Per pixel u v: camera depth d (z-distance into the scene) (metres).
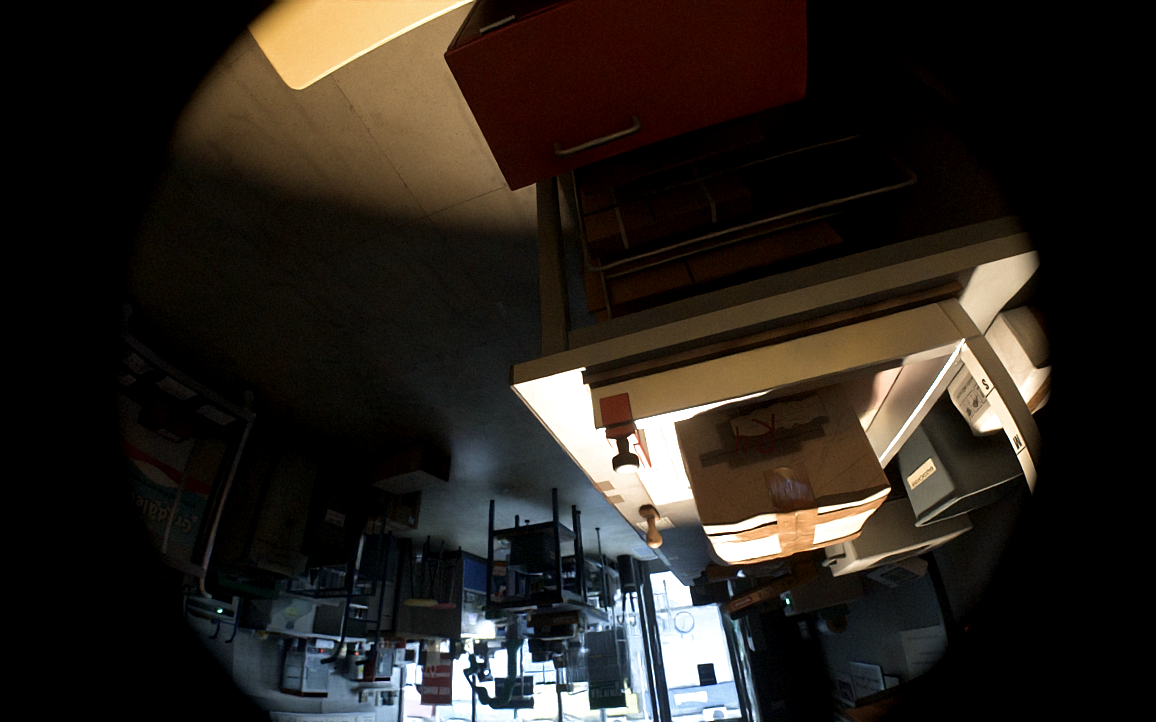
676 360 0.413
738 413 0.453
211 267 1.248
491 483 2.919
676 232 0.860
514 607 2.648
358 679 4.804
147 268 1.200
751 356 0.398
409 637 3.580
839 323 0.383
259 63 0.804
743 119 0.783
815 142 0.957
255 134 0.940
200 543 1.624
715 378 0.397
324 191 1.100
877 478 0.365
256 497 1.721
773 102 0.517
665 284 0.828
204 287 1.310
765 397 0.384
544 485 3.031
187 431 1.611
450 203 1.177
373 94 0.915
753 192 0.948
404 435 2.260
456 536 3.982
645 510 0.825
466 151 1.059
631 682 4.717
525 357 1.786
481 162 1.087
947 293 0.358
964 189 0.613
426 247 1.292
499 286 1.449
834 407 0.415
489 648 4.639
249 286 1.334
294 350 1.623
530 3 0.471
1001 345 0.405
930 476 0.556
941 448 0.531
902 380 0.464
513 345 1.714
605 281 0.873
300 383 1.805
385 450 2.391
